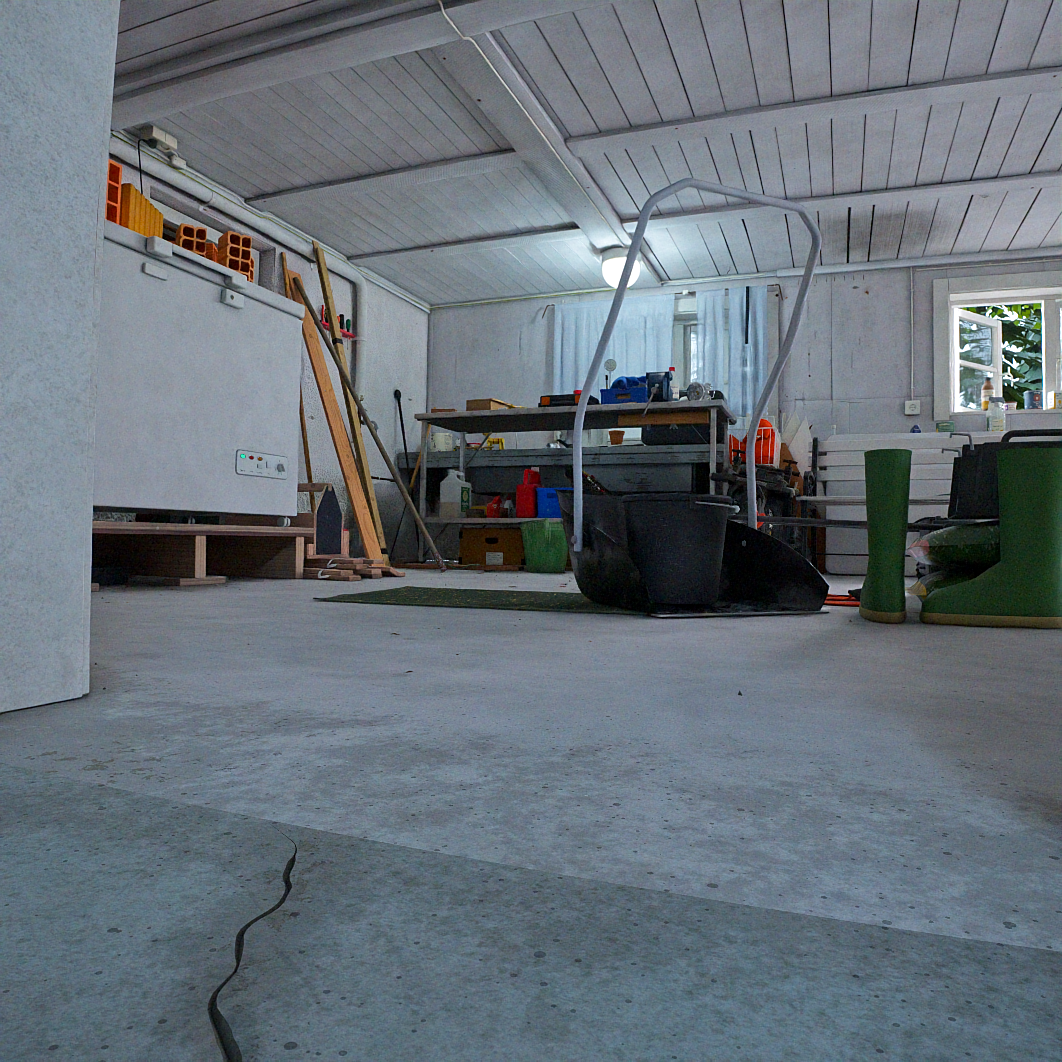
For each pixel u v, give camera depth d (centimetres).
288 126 326.7
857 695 88.1
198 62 272.6
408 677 95.6
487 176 373.2
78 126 76.4
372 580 304.3
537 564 401.8
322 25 252.8
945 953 31.7
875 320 475.5
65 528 76.5
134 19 254.0
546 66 282.5
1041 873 39.4
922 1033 26.3
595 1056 25.2
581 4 237.9
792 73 282.0
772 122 312.8
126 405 233.5
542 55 275.8
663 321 538.0
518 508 443.5
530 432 556.7
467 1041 25.9
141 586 243.7
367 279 509.6
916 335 466.9
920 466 422.5
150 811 47.0
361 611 178.4
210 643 121.0
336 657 110.0
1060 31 248.4
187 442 256.6
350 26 253.5
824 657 117.3
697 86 293.0
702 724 73.4
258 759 58.9
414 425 571.5
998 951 31.7
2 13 68.2
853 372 479.7
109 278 226.5
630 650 122.6
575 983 29.6
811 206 392.0
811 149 338.5
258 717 72.6
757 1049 25.5
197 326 259.6
